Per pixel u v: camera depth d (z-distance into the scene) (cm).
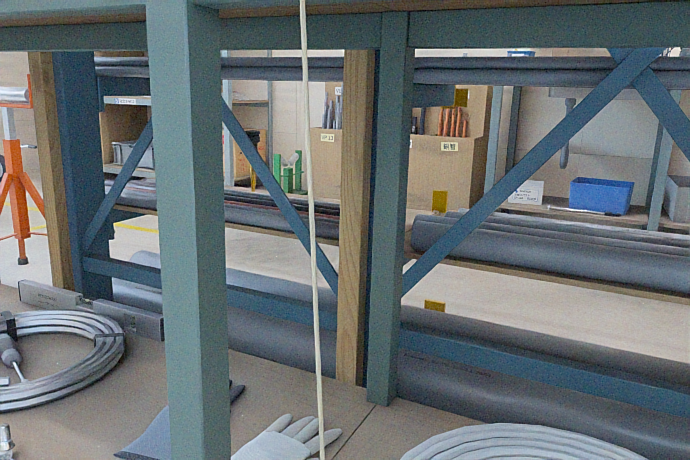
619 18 66.3
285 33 87.2
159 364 104.5
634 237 103.5
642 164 290.9
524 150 316.5
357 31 81.7
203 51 41.8
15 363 100.1
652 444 96.8
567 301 198.4
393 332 90.0
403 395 118.3
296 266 229.1
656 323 181.3
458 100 141.3
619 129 292.4
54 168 133.1
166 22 40.5
